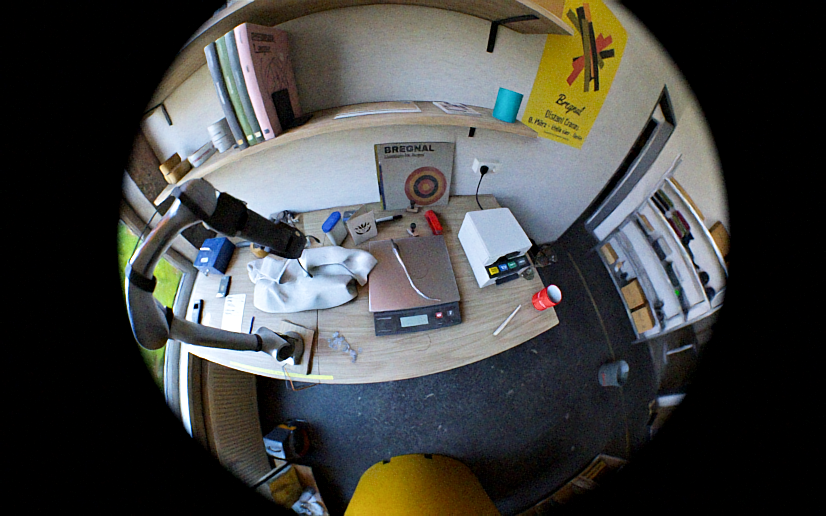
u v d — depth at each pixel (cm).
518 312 55.5
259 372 32.2
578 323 129.1
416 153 66.1
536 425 72.7
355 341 46.6
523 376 103.4
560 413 75.0
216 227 16.1
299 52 25.4
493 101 52.6
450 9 22.9
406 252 63.1
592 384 85.1
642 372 69.3
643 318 94.8
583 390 83.8
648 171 98.4
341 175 68.4
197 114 19.5
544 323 52.5
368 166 68.4
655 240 96.6
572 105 51.6
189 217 10.5
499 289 61.0
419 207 84.0
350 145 58.5
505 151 73.8
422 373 42.5
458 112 39.4
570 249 190.4
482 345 48.5
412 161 68.1
